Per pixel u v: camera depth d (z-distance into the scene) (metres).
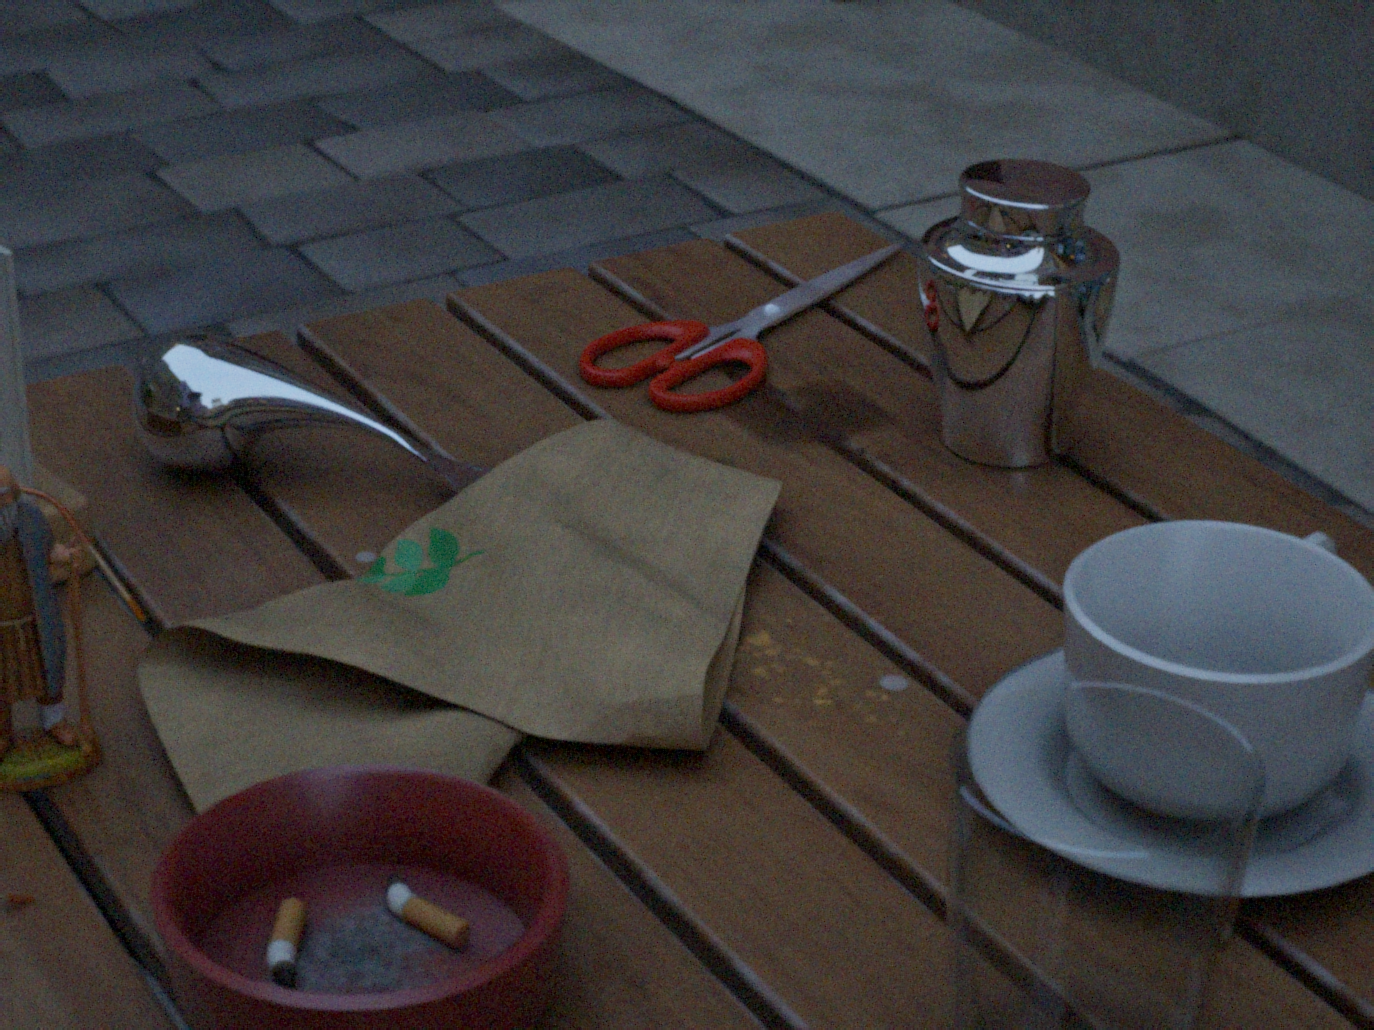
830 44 3.721
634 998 0.705
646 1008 0.702
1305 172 3.332
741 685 0.846
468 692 0.806
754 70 3.615
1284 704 0.728
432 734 0.787
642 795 0.790
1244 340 2.869
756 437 1.000
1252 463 0.990
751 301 1.111
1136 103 3.538
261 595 0.888
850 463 0.983
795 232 1.178
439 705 0.809
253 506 0.944
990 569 0.915
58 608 0.773
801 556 0.920
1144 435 1.009
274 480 0.961
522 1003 0.674
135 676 0.841
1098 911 0.743
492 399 1.024
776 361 1.059
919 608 0.891
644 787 0.794
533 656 0.824
